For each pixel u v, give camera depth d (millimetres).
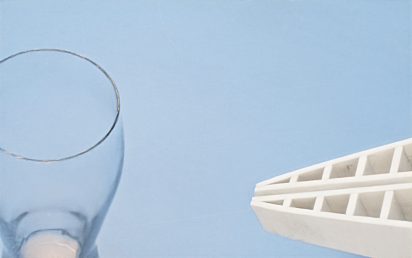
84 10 752
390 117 719
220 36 749
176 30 749
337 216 454
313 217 462
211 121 701
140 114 698
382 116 719
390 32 769
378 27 771
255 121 704
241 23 760
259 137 696
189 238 642
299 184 478
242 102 714
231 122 702
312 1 781
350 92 729
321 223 462
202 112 705
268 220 485
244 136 696
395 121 717
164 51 735
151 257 631
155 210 652
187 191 664
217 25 756
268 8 772
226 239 644
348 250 468
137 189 661
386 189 452
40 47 726
